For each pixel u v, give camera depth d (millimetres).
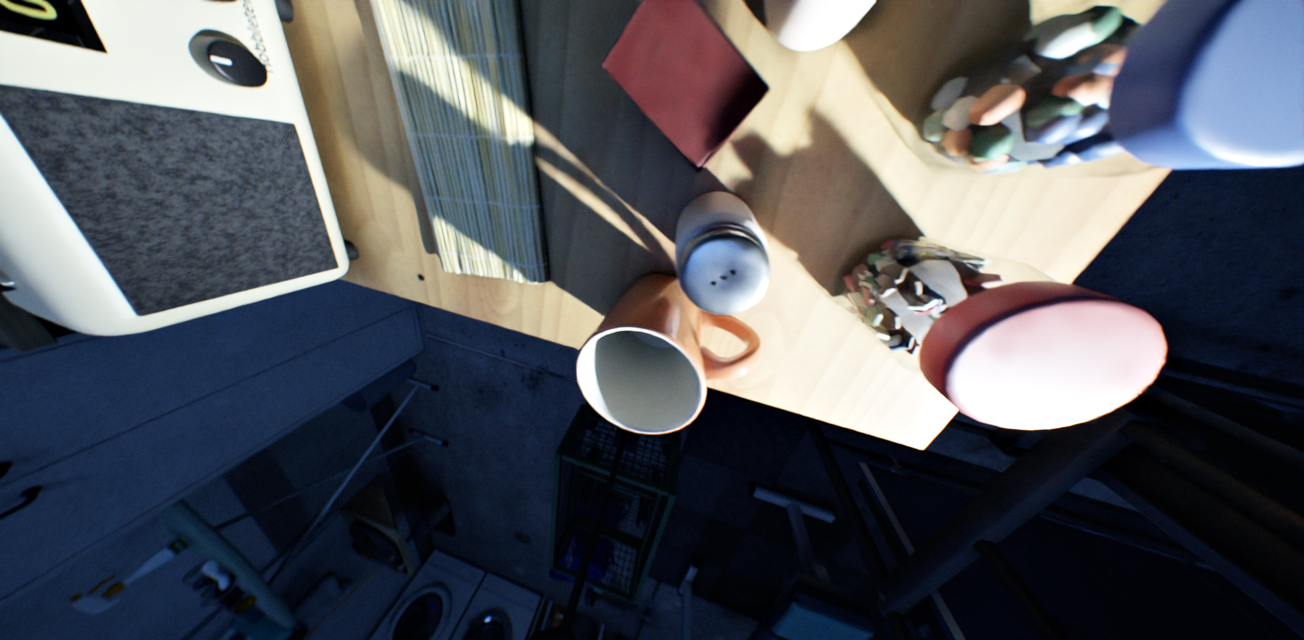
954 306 115
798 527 1291
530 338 1446
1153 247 781
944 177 167
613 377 199
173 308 190
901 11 146
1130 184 151
